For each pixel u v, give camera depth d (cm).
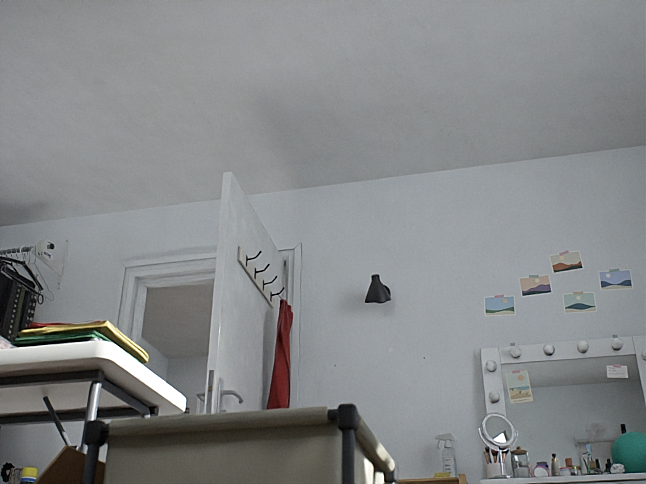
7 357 162.6
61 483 108.0
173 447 102.1
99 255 447.9
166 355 676.6
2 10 317.4
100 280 439.4
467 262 390.5
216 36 330.0
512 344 364.9
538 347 355.9
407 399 364.8
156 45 335.0
